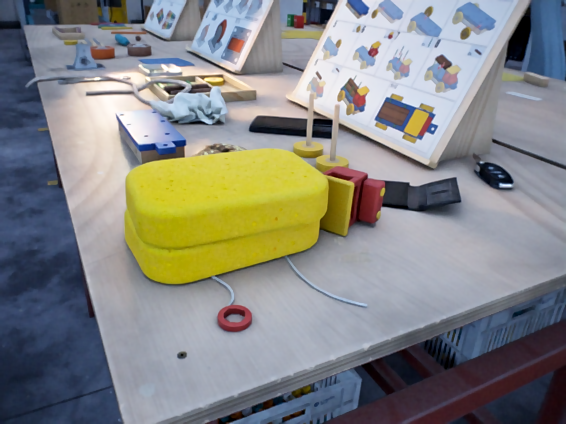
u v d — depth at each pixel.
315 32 2.345
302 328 0.383
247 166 0.489
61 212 2.258
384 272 0.461
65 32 2.002
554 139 0.881
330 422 0.503
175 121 0.890
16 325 1.541
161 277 0.423
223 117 0.886
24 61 5.706
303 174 0.475
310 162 0.722
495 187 0.657
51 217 2.210
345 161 0.698
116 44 1.748
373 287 0.438
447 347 1.359
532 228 0.555
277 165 0.495
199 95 0.907
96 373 1.373
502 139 0.867
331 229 0.524
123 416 0.301
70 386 1.327
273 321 0.390
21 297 1.672
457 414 0.554
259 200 0.424
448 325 0.409
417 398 0.536
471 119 0.741
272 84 1.218
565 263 0.488
